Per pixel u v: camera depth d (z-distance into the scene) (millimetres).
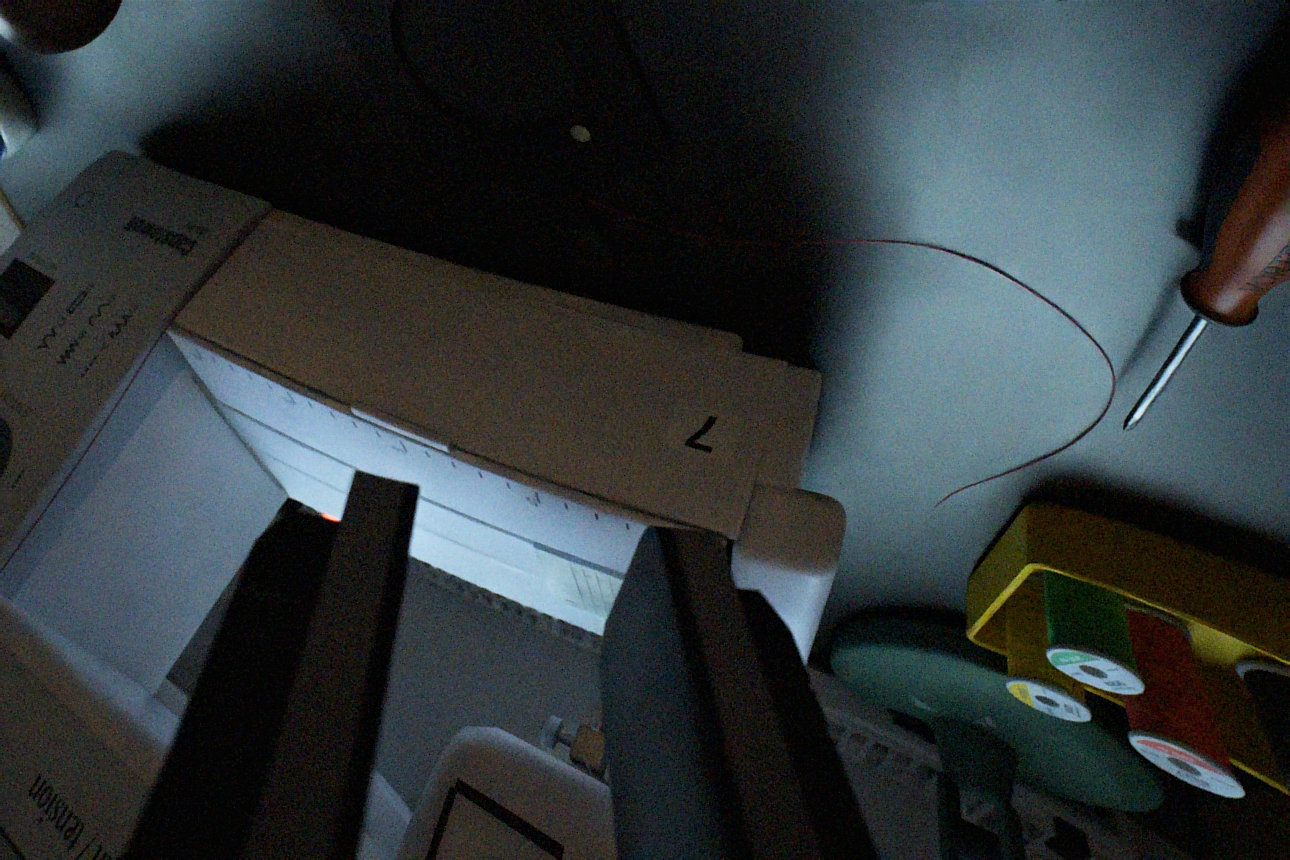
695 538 70
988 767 325
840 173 221
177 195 366
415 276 307
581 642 605
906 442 277
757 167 234
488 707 594
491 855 156
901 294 236
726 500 211
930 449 273
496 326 281
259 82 324
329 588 55
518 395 255
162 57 350
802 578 192
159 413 301
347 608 54
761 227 246
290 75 311
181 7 320
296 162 345
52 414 274
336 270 316
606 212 274
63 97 430
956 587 323
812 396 235
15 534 240
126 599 284
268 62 313
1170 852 407
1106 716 305
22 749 194
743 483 215
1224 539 233
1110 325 207
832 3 194
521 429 244
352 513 64
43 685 204
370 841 437
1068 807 414
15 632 217
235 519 343
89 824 179
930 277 227
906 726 365
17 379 289
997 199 202
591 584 259
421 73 275
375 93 293
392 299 299
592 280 299
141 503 292
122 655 282
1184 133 168
